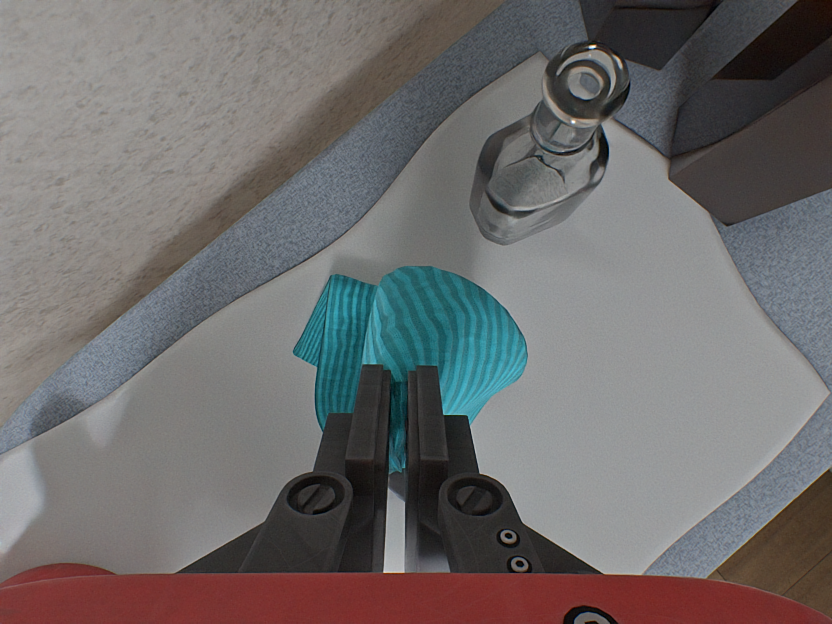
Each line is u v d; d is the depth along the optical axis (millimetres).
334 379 274
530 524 285
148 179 288
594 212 293
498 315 160
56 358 391
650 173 294
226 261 291
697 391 289
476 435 285
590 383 288
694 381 289
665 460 287
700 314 291
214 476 285
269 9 245
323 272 290
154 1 199
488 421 285
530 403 286
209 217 375
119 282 362
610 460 286
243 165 348
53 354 382
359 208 293
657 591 52
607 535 284
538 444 285
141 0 195
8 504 283
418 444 96
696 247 292
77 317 361
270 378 287
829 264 294
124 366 288
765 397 288
